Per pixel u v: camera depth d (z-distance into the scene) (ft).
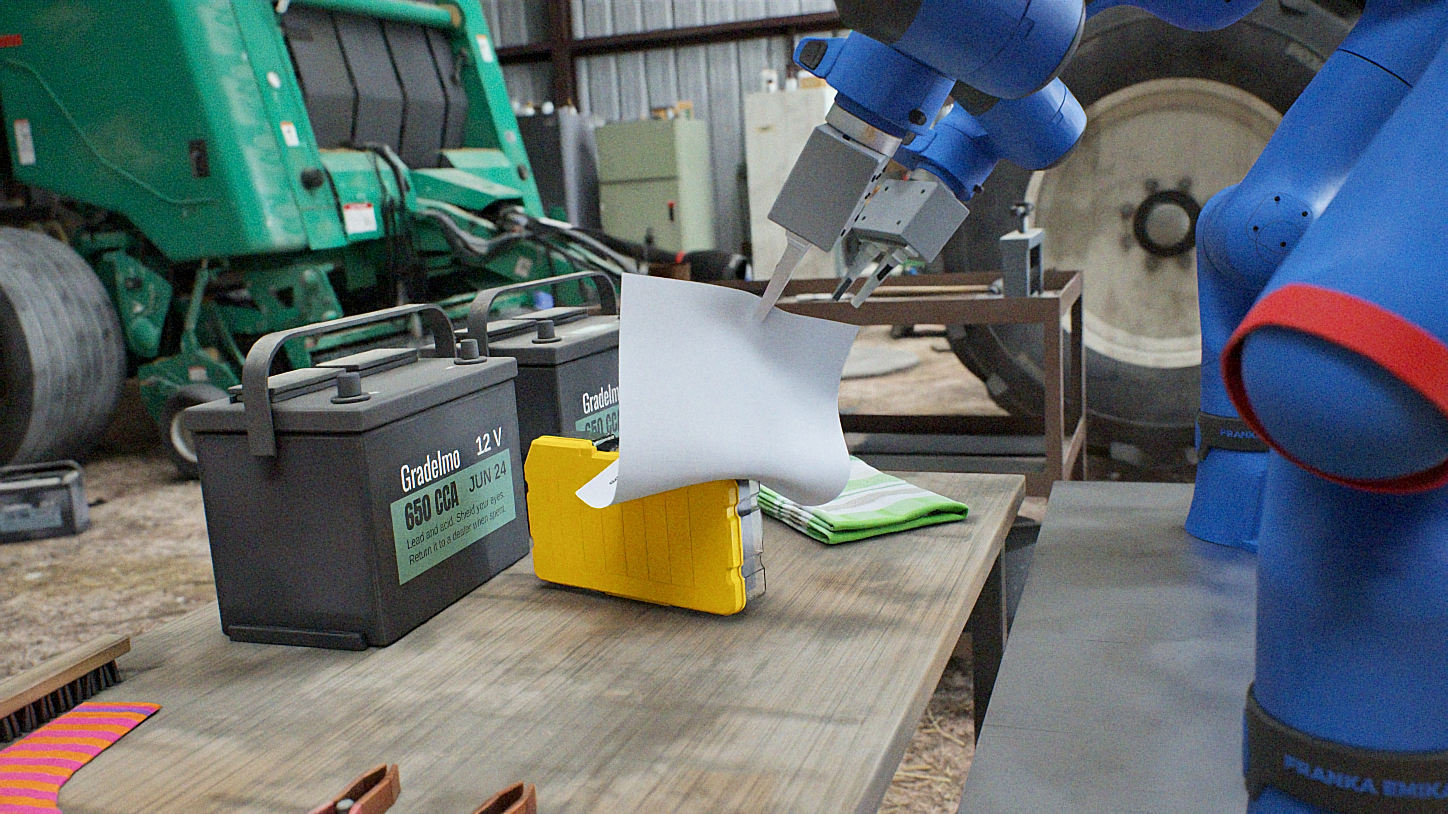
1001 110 4.343
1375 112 3.991
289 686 3.024
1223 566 4.143
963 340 13.601
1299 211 3.912
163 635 3.448
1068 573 4.172
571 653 3.121
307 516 3.229
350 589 3.231
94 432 18.009
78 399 17.271
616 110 37.951
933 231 4.564
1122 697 3.198
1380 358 1.574
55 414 17.011
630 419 3.012
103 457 18.869
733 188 37.050
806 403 3.347
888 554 3.753
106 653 3.070
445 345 4.002
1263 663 2.068
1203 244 4.367
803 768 2.441
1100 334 13.468
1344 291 1.631
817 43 3.106
